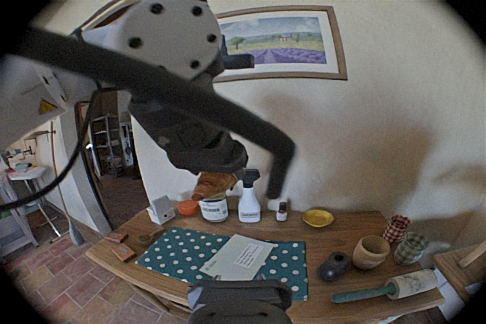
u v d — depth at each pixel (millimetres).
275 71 444
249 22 392
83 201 1012
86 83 94
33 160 1262
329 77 406
